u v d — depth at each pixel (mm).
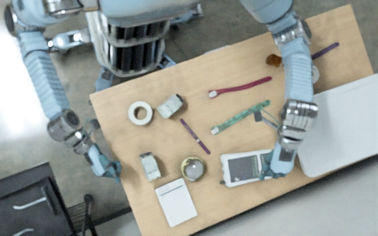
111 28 1381
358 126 1313
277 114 1382
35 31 1195
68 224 1310
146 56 1727
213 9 2233
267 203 1448
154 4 987
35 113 2058
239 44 1359
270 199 1376
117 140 1283
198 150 1331
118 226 1857
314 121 951
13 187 1313
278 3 1103
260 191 1369
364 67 1444
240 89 1352
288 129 995
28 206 1317
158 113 1307
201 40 2219
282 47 1181
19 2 1032
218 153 1343
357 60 1439
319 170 1286
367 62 1446
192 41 2210
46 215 1327
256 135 1368
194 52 2212
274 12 1119
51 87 1148
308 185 1480
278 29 1175
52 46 1857
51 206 1311
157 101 1307
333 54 1422
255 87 1368
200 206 1331
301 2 2329
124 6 962
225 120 1348
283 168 1056
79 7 994
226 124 1349
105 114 1277
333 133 1297
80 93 2099
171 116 1315
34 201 1321
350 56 1434
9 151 2034
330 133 1295
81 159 2098
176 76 1319
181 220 1312
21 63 2047
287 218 1251
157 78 1308
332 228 1078
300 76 1056
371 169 1410
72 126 1121
